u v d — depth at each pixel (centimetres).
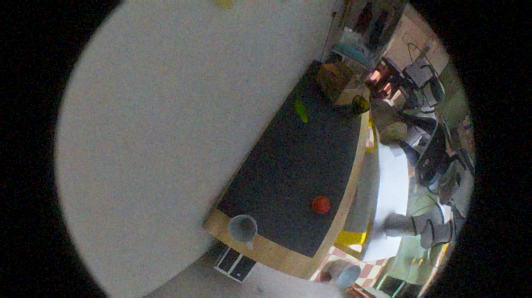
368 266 81.3
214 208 41.5
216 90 18.3
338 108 56.0
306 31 34.1
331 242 37.0
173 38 6.9
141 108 8.6
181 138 16.7
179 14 5.1
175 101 12.5
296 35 29.9
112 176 7.2
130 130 8.3
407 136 45.8
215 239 75.6
